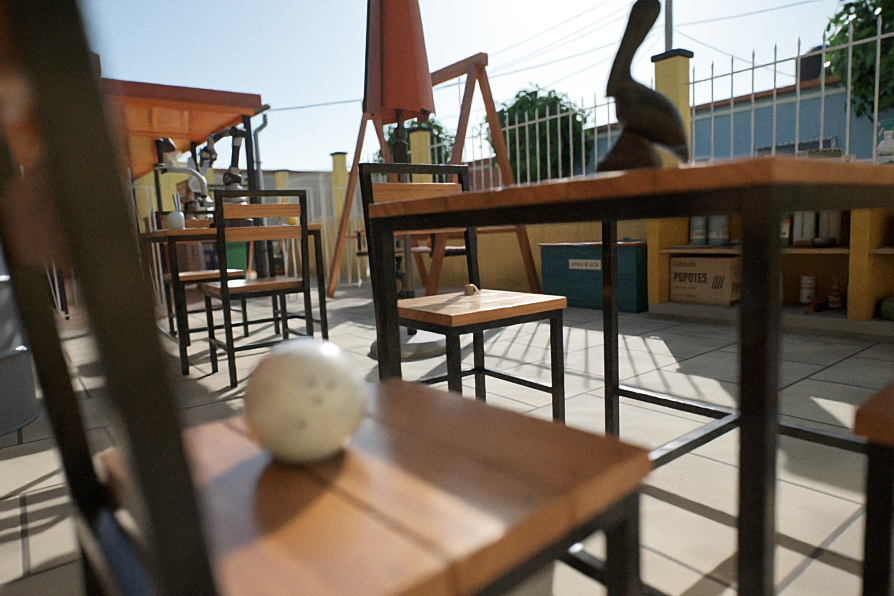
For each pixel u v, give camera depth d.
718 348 2.844
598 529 0.487
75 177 0.223
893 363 2.418
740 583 0.637
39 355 0.523
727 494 1.356
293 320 4.483
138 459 0.244
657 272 3.723
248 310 5.238
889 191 0.785
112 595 0.426
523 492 0.455
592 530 0.481
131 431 0.241
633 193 0.686
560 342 1.649
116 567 0.431
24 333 0.516
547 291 4.655
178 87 5.860
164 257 3.825
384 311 1.192
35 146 0.231
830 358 2.549
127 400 0.240
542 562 0.437
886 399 0.632
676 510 1.293
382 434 0.600
